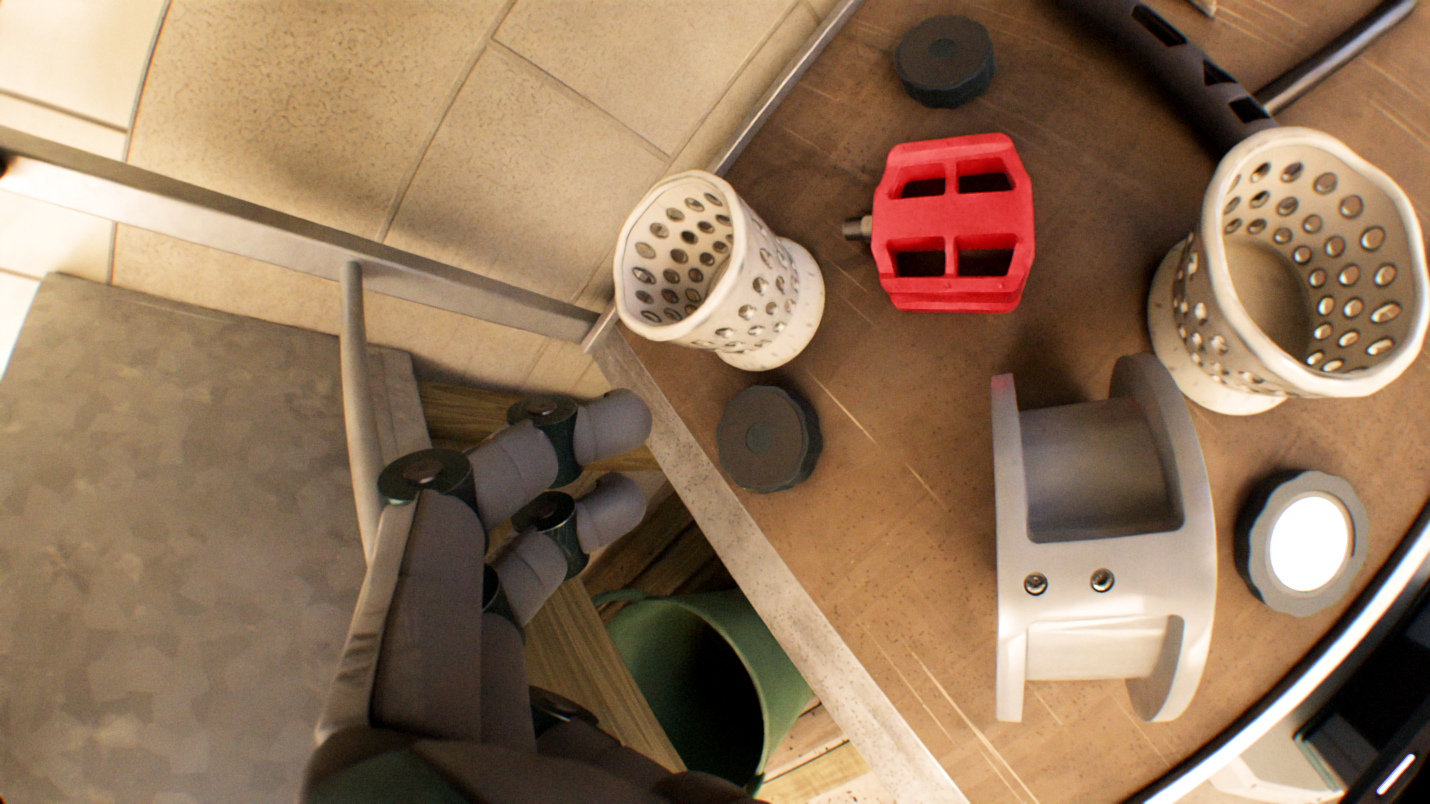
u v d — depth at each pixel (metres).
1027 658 0.124
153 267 0.244
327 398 0.333
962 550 0.240
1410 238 0.061
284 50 0.228
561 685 0.321
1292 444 0.138
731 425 0.322
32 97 0.118
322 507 0.265
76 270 0.197
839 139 0.336
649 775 0.057
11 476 0.105
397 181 0.342
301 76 0.246
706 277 0.355
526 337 0.535
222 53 0.201
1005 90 0.262
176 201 0.184
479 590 0.057
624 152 0.448
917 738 0.226
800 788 0.661
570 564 0.094
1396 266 0.071
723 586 0.842
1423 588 0.172
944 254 0.277
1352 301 0.098
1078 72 0.231
